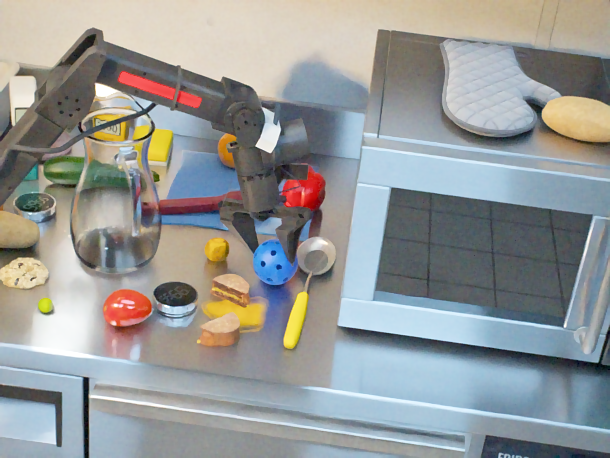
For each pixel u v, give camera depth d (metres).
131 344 1.665
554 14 2.052
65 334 1.669
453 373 1.682
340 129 2.171
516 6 2.054
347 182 2.125
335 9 2.091
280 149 1.708
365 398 1.622
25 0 2.144
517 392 1.661
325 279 1.853
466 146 1.582
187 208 1.962
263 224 1.970
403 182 1.579
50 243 1.861
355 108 2.162
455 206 1.981
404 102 1.680
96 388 1.656
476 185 1.570
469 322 1.692
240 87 1.691
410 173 1.571
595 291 1.641
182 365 1.636
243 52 2.154
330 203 2.055
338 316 1.712
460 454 1.627
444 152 1.565
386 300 1.697
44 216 1.906
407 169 1.568
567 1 2.040
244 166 1.716
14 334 1.658
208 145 2.191
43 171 1.995
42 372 1.663
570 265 1.859
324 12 2.096
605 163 1.580
